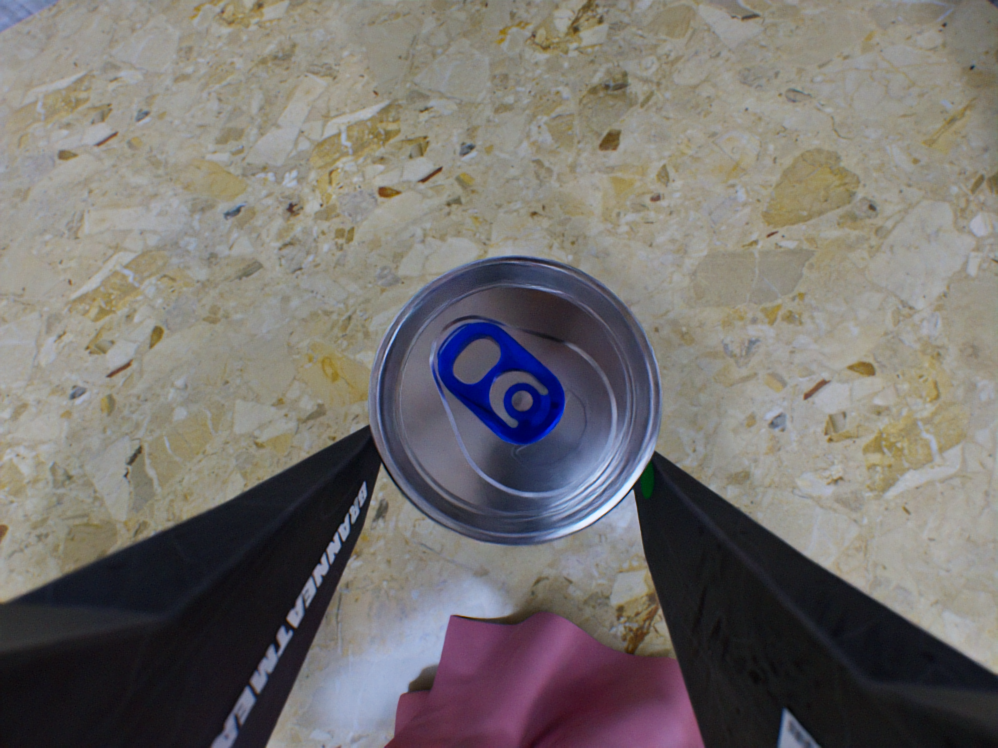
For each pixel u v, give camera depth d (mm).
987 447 226
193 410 252
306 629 75
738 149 268
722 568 67
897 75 273
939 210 254
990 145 260
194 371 257
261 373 255
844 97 272
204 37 308
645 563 223
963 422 229
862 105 270
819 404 235
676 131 273
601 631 218
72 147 295
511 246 263
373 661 220
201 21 311
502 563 227
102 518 242
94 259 276
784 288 249
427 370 90
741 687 63
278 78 298
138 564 52
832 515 223
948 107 267
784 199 260
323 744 214
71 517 243
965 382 233
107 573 50
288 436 246
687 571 76
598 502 82
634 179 268
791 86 276
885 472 226
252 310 263
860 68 276
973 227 251
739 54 282
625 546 225
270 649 64
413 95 289
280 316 261
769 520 224
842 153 264
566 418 87
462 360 91
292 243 271
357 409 247
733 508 76
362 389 250
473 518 84
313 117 290
